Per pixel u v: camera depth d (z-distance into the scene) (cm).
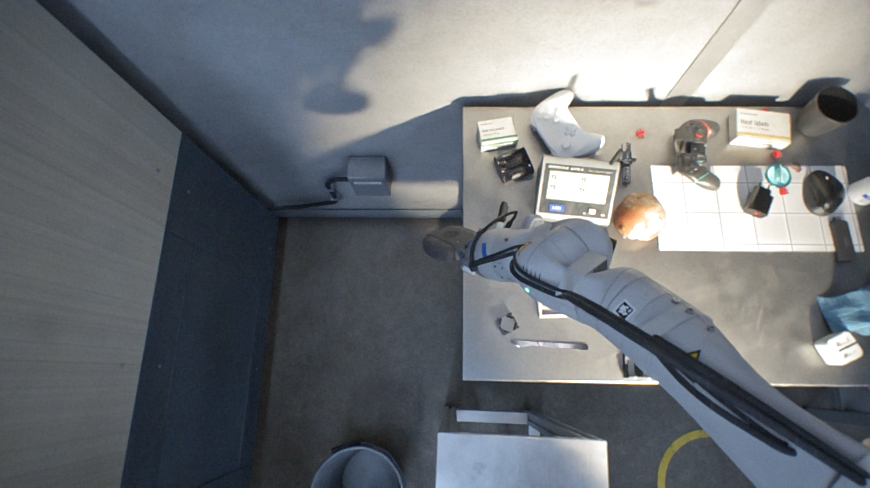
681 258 94.2
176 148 108.7
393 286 175.6
